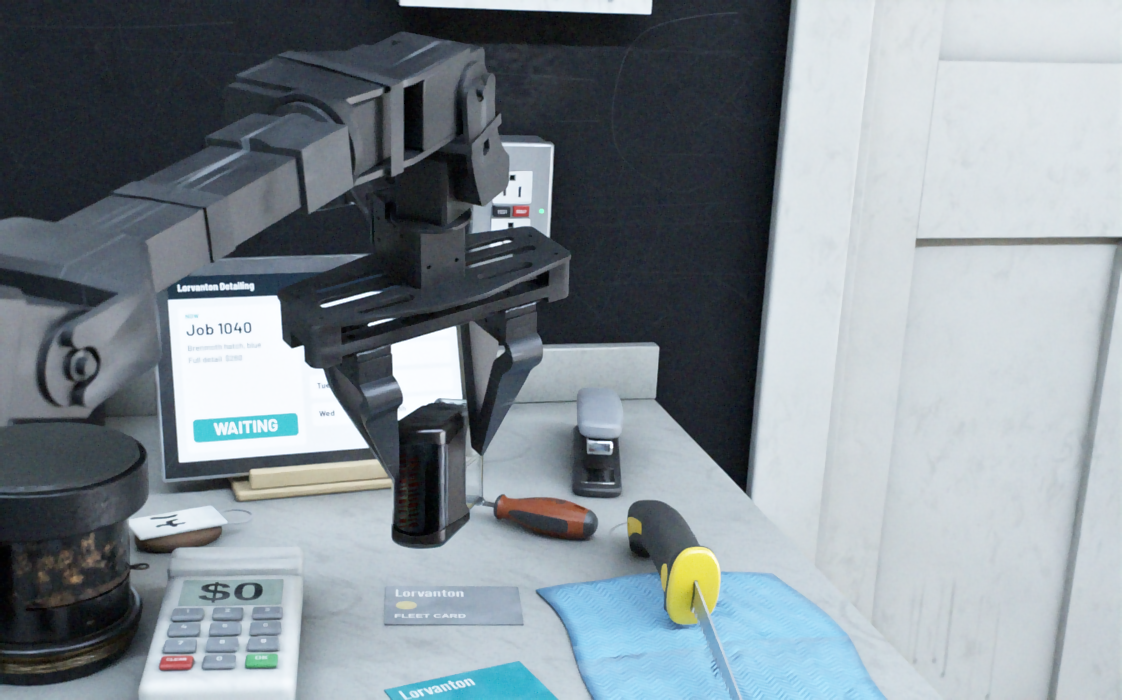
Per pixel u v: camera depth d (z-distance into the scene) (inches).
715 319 55.66
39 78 47.76
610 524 44.06
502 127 51.71
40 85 47.82
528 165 50.39
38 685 34.01
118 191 22.46
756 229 55.05
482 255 31.46
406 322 30.26
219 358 44.88
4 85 47.58
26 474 33.10
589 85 52.04
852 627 38.59
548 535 43.08
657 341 55.34
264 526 42.74
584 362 54.19
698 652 36.75
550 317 54.07
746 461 57.63
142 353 19.19
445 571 40.48
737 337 56.08
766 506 57.43
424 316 30.37
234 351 45.05
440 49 27.76
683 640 37.30
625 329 54.90
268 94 25.55
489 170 29.39
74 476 33.11
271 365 45.35
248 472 44.73
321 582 39.51
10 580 33.24
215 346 44.88
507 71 51.22
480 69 28.30
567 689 34.84
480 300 31.14
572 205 53.10
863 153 55.15
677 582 36.86
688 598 37.12
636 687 34.95
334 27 49.45
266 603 35.55
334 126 24.64
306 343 29.14
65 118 48.26
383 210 30.42
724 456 57.34
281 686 32.30
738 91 53.41
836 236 54.99
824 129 53.71
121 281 19.16
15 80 47.61
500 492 45.97
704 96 53.16
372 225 31.05
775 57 53.39
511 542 42.49
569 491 46.33
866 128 54.90
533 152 50.31
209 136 24.33
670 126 53.16
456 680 34.90
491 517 44.11
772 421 56.48
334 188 24.62
